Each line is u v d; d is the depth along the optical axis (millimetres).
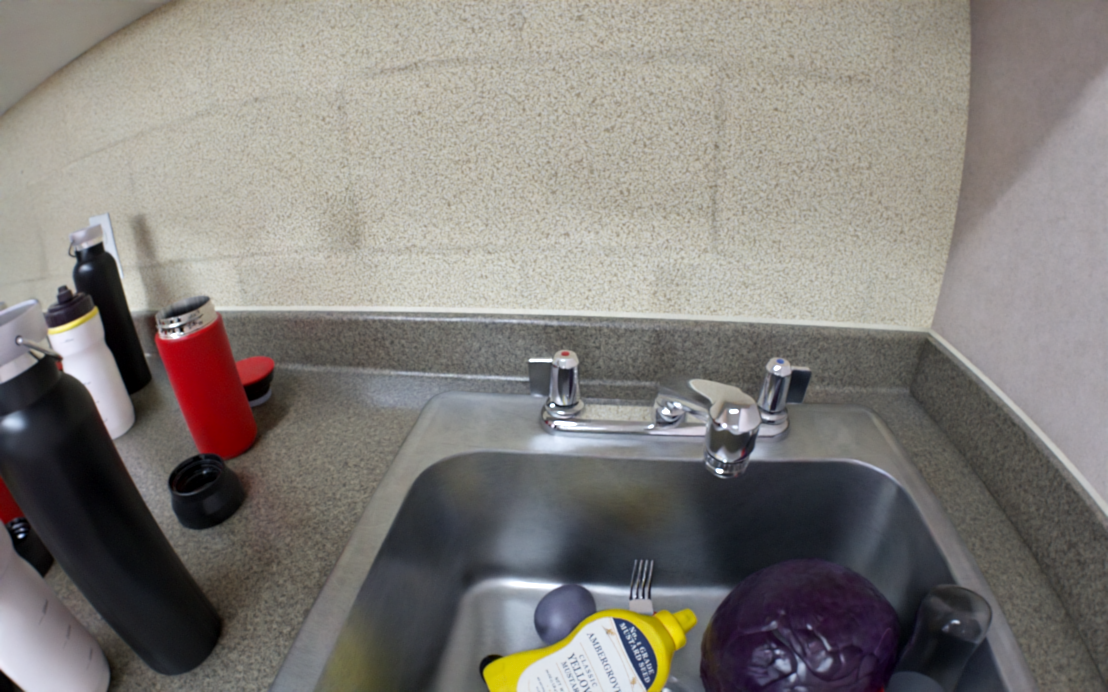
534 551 485
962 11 315
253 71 447
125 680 192
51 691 134
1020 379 320
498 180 484
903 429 439
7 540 142
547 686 331
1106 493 192
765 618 292
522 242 511
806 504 425
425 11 409
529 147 465
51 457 143
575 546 475
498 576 495
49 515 144
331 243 536
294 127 476
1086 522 198
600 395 530
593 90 432
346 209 515
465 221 508
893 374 500
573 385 446
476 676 393
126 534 184
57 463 146
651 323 516
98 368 404
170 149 497
